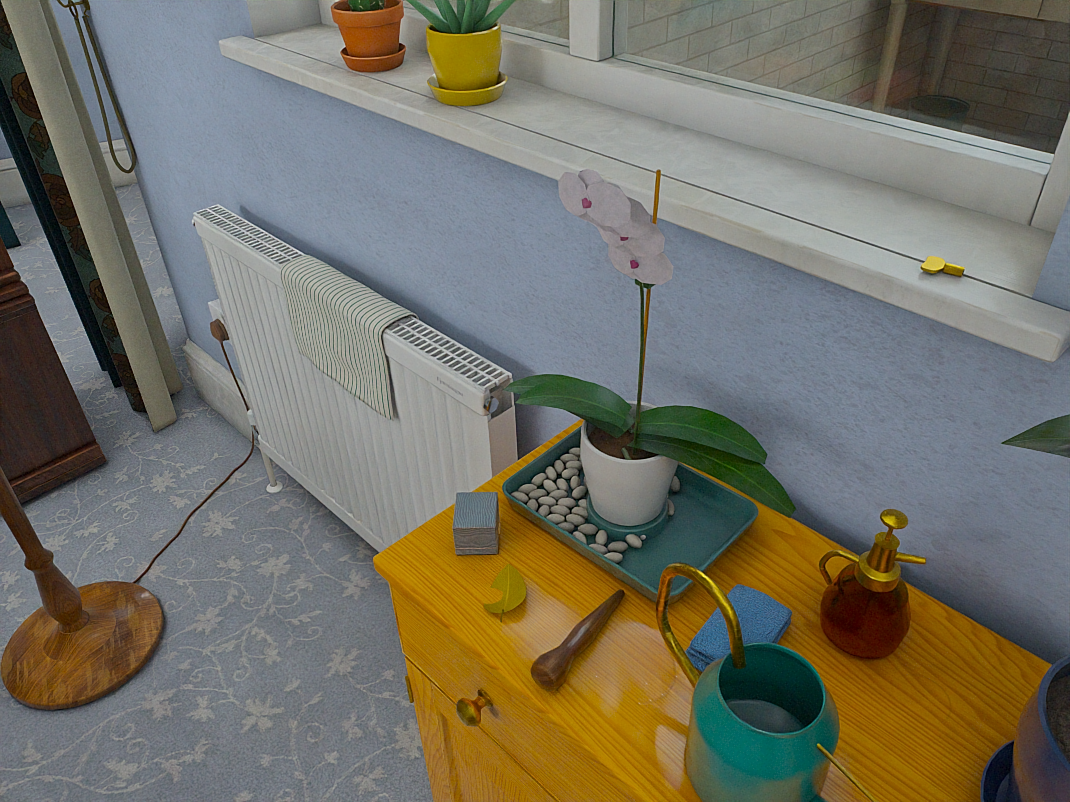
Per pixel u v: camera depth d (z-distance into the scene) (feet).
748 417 3.141
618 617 2.736
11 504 4.983
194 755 5.158
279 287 4.916
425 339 4.155
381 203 4.311
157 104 5.817
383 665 5.633
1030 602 2.631
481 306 4.079
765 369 2.978
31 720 5.377
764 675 2.363
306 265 4.741
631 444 2.822
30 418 6.718
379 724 5.291
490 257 3.849
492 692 2.789
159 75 5.576
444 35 3.363
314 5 4.639
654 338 3.313
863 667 2.564
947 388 2.508
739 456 2.707
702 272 2.986
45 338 6.543
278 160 4.908
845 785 2.276
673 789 2.280
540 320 3.791
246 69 4.696
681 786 2.286
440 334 4.187
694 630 2.688
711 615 2.657
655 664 2.592
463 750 3.309
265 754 5.151
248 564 6.372
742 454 2.684
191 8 4.839
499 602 2.796
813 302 2.710
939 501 2.705
